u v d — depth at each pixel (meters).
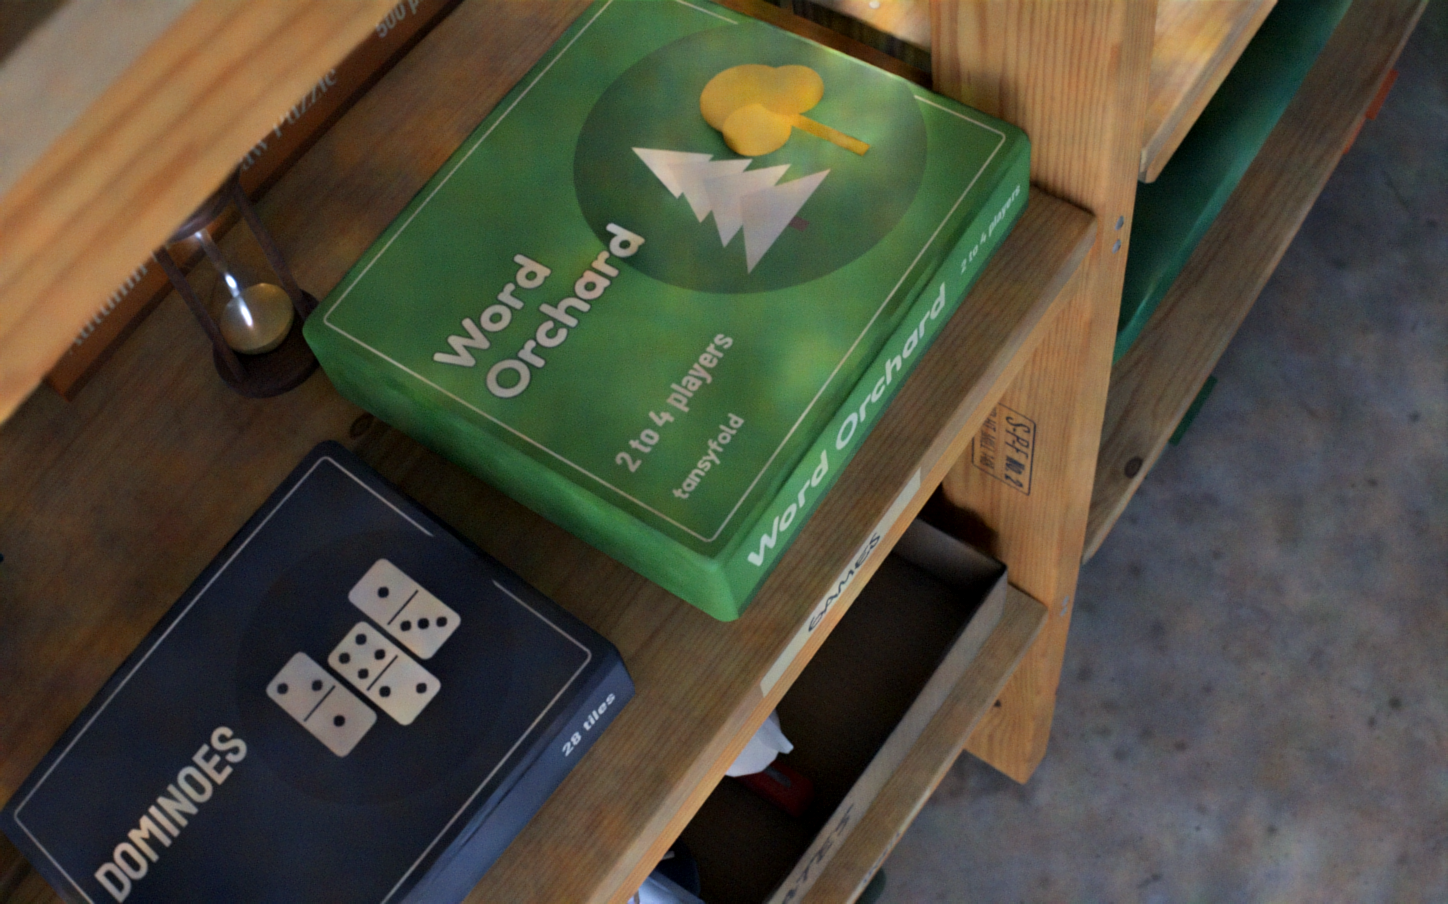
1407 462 1.501
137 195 0.235
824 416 0.584
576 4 0.782
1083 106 0.635
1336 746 1.375
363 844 0.540
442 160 0.742
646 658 0.609
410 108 0.761
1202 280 1.157
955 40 0.653
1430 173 1.664
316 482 0.613
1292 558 1.469
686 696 0.600
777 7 0.791
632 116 0.663
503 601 0.579
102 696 0.579
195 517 0.663
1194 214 0.986
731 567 0.566
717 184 0.640
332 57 0.257
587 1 0.782
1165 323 1.143
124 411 0.695
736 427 0.585
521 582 0.583
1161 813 1.369
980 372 0.652
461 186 0.656
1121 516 1.512
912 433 0.642
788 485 0.577
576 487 0.582
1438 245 1.617
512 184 0.653
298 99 0.256
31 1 0.199
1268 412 1.546
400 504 0.604
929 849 1.381
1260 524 1.490
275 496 0.612
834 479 0.619
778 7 0.791
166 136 0.234
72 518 0.671
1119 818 1.372
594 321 0.615
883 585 1.066
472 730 0.556
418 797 0.546
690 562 0.565
